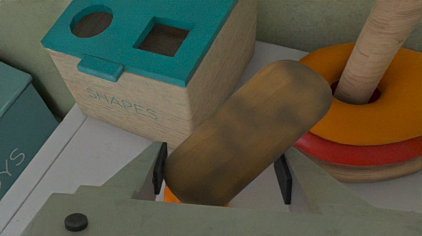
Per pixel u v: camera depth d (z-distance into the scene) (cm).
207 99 35.5
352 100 31.5
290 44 45.5
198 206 9.6
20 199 44.4
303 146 33.3
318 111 14.4
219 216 9.1
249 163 14.8
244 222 8.8
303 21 41.8
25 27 89.1
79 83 40.7
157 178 15.4
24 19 85.9
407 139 29.0
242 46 38.9
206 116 37.1
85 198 10.7
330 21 39.9
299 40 44.2
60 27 37.8
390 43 26.3
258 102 15.1
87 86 40.1
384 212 9.6
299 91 14.7
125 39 33.7
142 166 15.0
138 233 8.8
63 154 45.7
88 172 43.2
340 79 31.5
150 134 41.1
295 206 13.0
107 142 44.5
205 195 15.2
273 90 15.0
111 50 33.6
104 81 36.9
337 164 32.6
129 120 41.2
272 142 14.7
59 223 9.6
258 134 14.9
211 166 15.3
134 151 42.6
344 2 37.5
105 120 45.3
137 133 43.0
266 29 45.9
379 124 29.0
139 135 43.1
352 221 8.4
